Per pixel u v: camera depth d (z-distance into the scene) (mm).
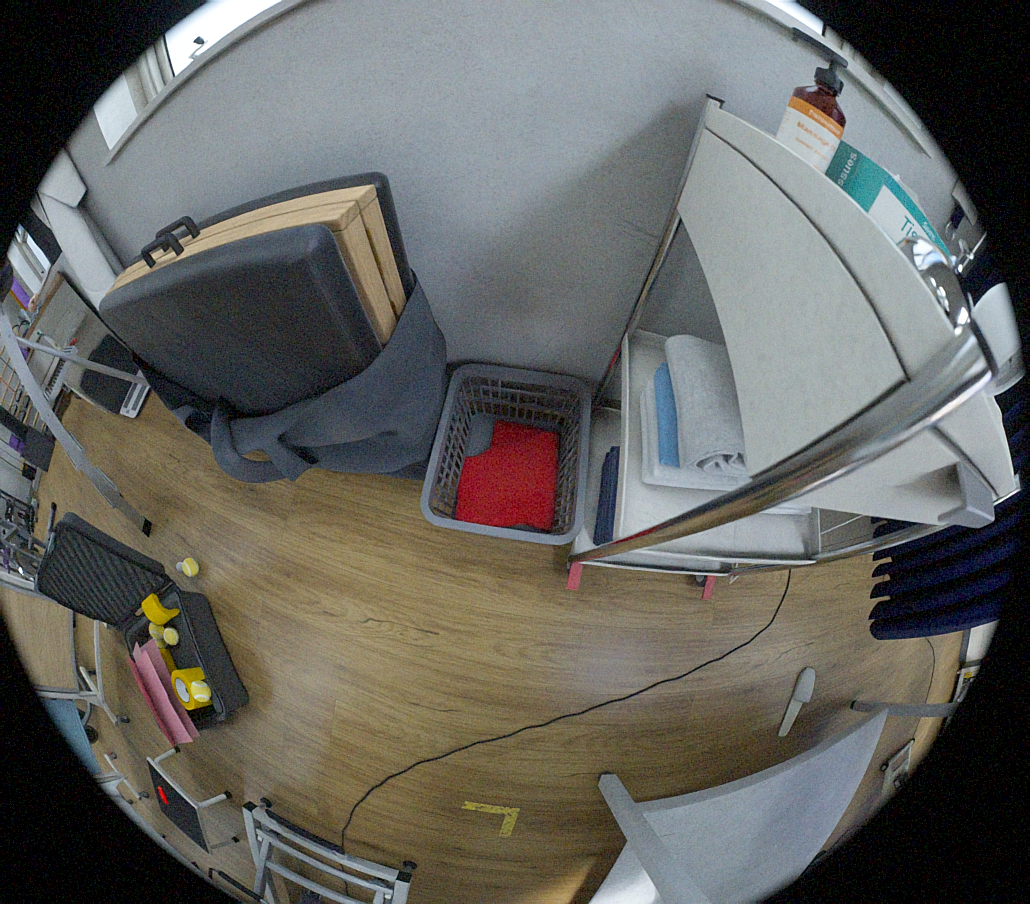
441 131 314
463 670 683
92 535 325
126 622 476
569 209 411
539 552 806
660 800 365
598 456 787
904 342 51
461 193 414
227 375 534
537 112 273
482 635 721
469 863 375
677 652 680
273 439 550
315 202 287
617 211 393
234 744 489
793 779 265
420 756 570
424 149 343
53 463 850
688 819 292
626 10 101
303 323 347
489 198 418
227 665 589
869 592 646
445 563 795
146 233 395
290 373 480
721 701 598
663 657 678
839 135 73
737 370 191
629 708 624
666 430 403
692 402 355
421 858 375
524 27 154
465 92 254
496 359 815
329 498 858
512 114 281
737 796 295
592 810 478
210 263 258
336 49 163
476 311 669
